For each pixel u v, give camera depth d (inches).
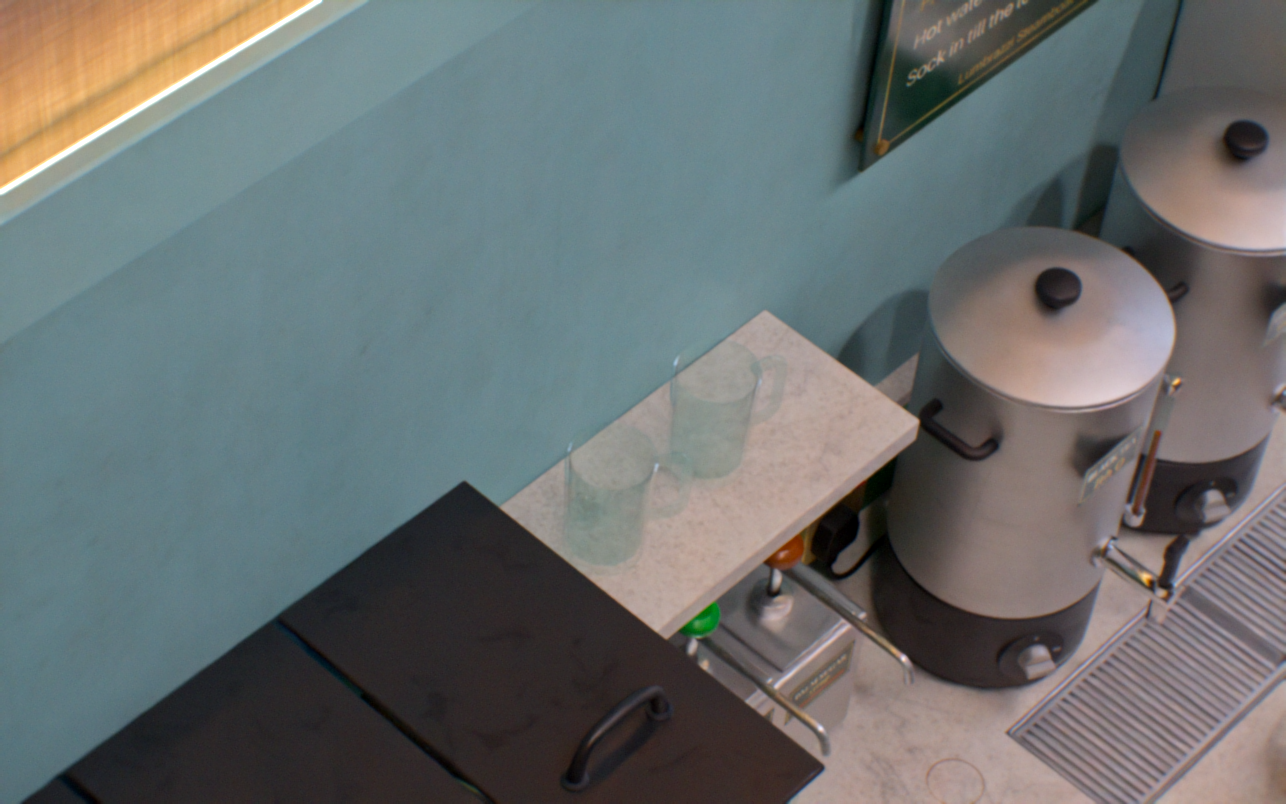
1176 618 125.03
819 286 114.12
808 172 108.14
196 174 77.19
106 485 86.54
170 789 89.92
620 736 92.22
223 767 90.54
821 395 109.10
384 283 91.45
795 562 112.74
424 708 92.39
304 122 79.39
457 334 96.33
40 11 72.90
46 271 74.87
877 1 104.73
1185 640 124.37
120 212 75.74
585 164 96.29
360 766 90.89
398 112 86.88
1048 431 110.09
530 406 102.60
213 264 84.34
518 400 101.74
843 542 122.22
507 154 92.50
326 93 79.39
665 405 108.30
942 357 110.94
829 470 106.88
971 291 111.74
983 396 109.99
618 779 91.22
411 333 94.23
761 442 107.50
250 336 87.71
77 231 74.89
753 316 111.39
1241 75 123.58
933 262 120.68
